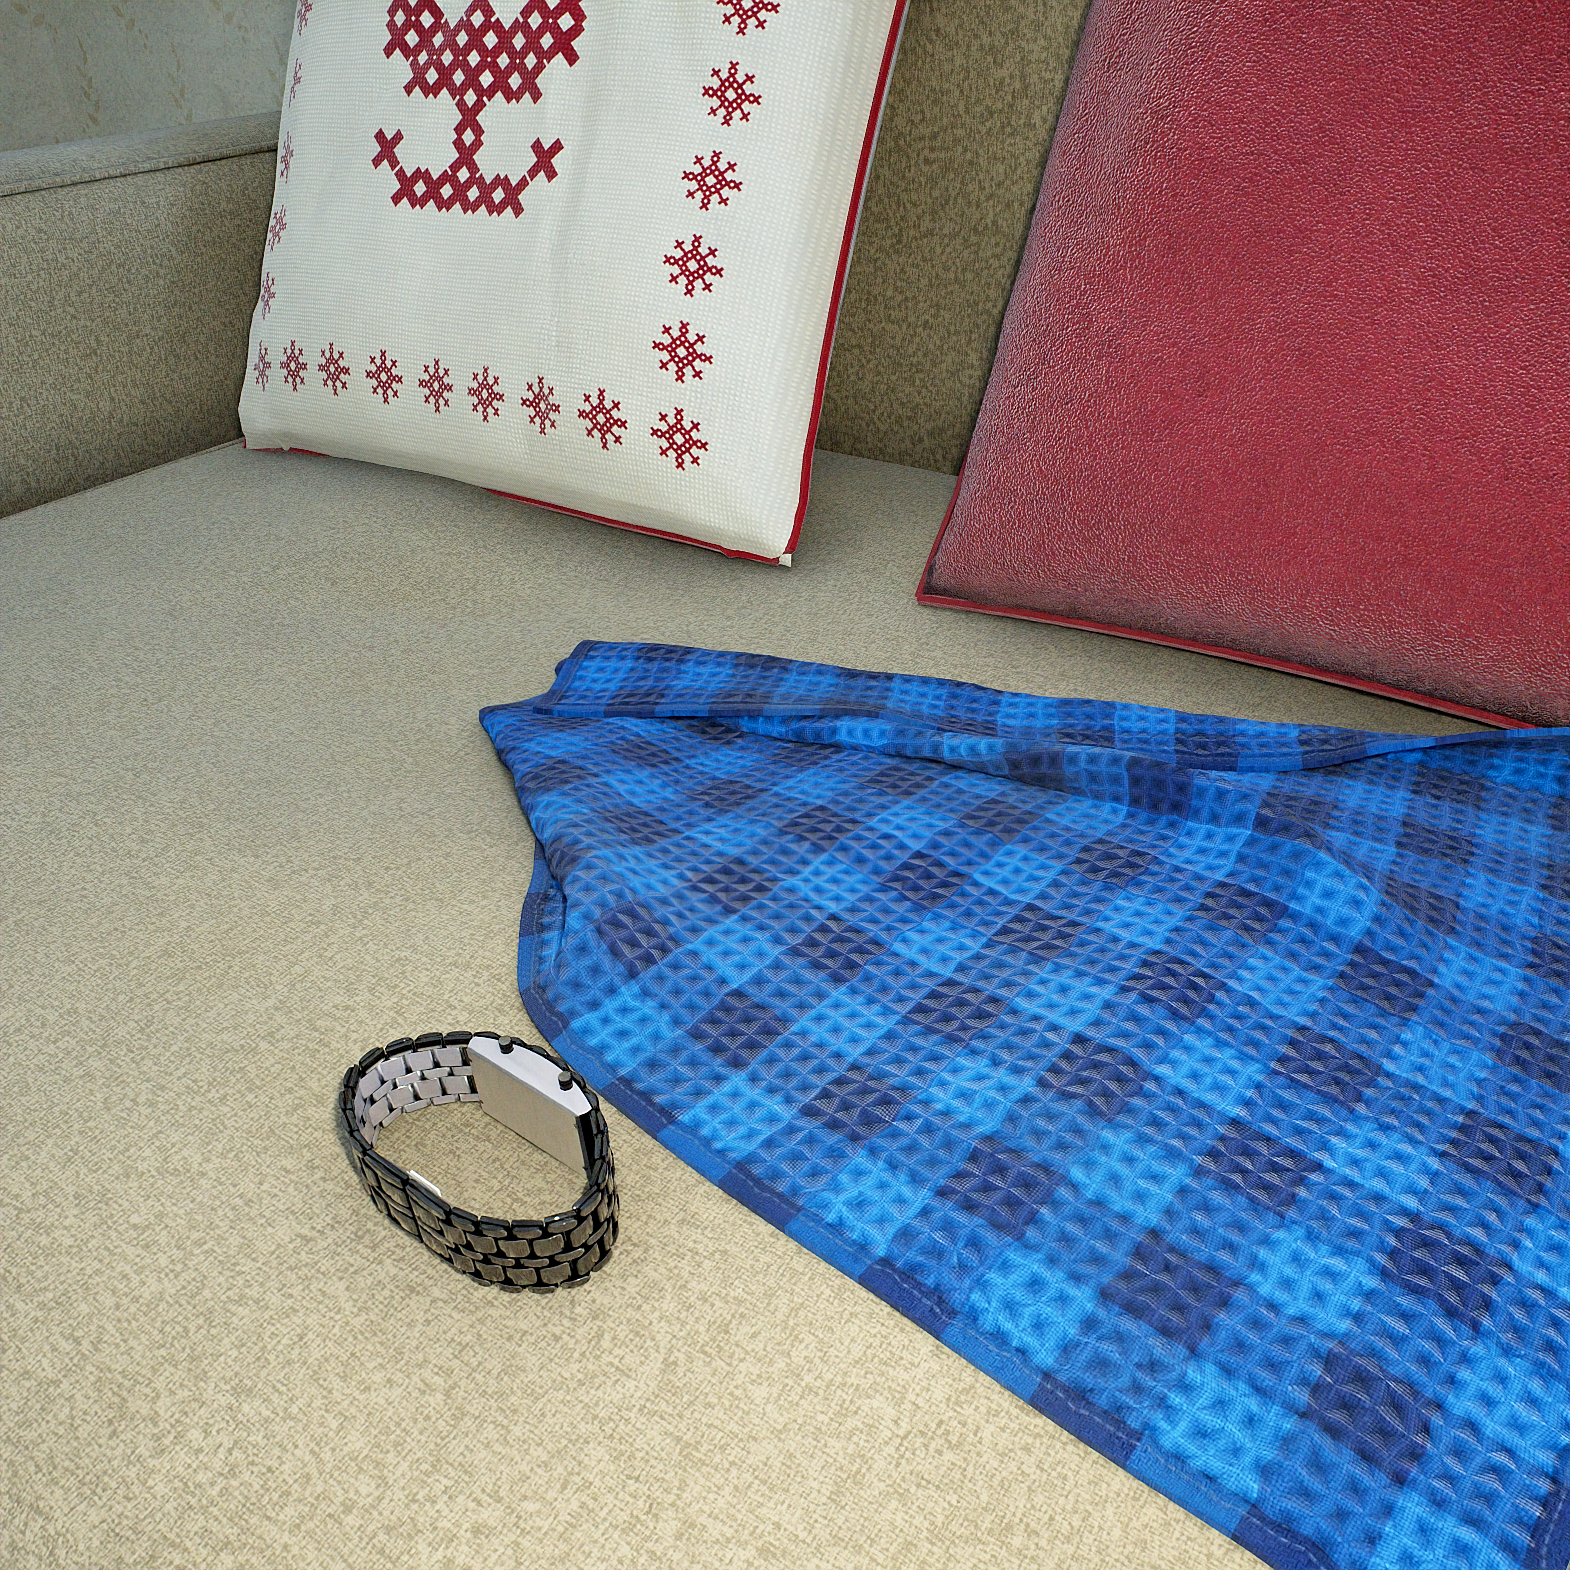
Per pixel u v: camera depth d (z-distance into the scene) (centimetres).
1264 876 42.0
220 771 51.6
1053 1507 27.2
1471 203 46.6
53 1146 35.9
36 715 55.7
